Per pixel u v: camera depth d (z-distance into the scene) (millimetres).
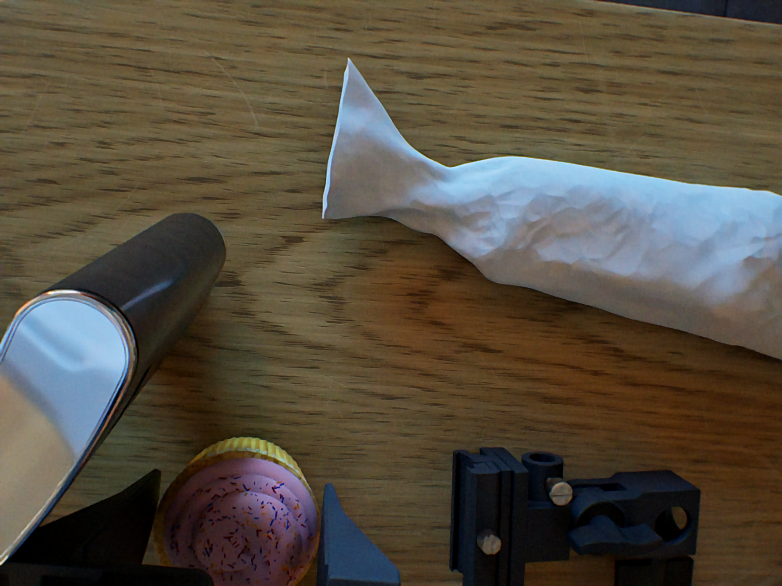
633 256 300
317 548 296
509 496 303
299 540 275
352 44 301
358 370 320
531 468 312
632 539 300
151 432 313
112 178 297
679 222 300
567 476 337
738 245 302
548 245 299
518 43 308
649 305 313
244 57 297
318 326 315
